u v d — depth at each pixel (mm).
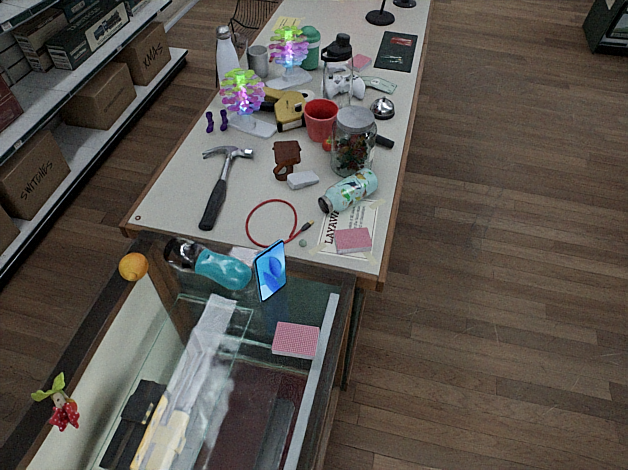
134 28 2695
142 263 958
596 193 2546
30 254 2191
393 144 1337
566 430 1692
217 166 1272
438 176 2609
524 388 1802
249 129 1366
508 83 3279
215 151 1296
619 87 3302
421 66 1643
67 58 2319
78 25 2407
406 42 1751
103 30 2532
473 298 2075
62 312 1987
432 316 2010
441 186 2555
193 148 1320
